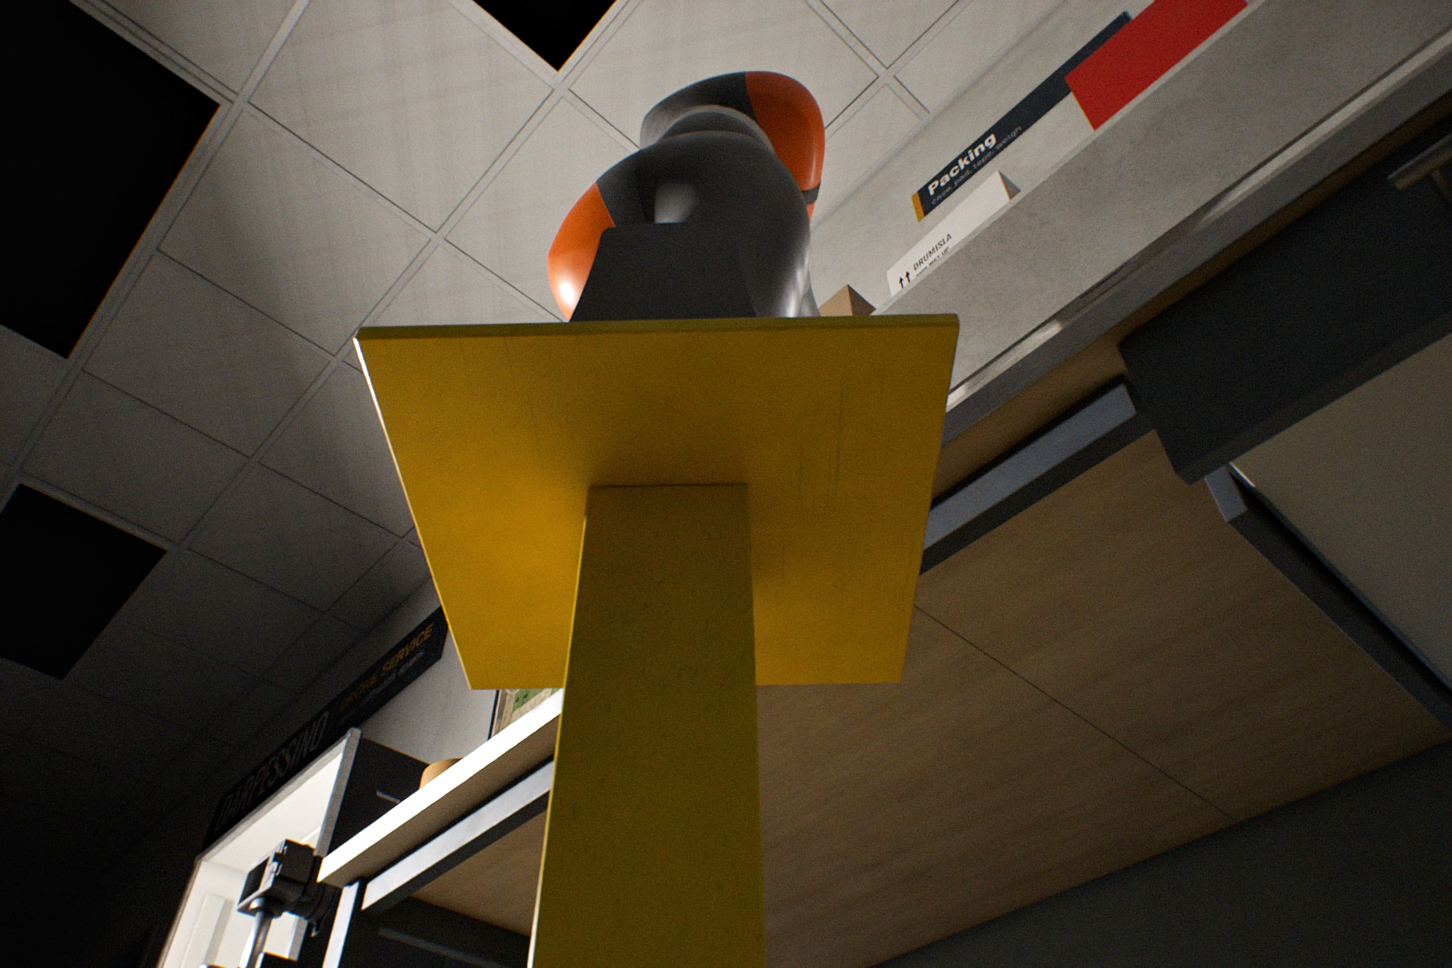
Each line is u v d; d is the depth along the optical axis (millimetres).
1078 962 1324
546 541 676
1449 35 1233
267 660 4421
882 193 2775
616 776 497
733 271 653
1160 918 1273
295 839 2256
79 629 4248
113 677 4501
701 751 506
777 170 867
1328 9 1529
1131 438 757
